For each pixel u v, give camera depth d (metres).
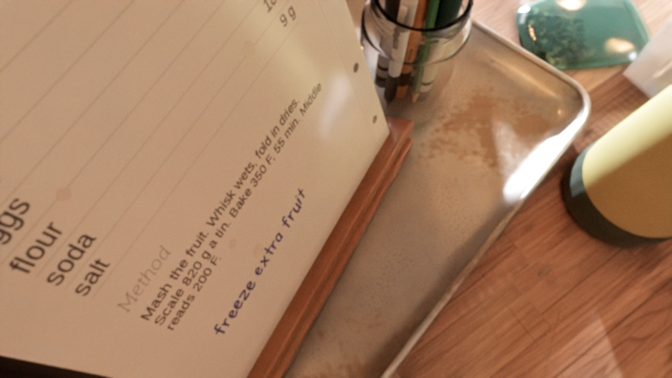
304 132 0.263
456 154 0.390
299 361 0.330
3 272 0.148
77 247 0.167
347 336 0.335
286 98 0.240
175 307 0.219
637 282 0.350
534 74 0.408
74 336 0.178
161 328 0.216
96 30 0.149
